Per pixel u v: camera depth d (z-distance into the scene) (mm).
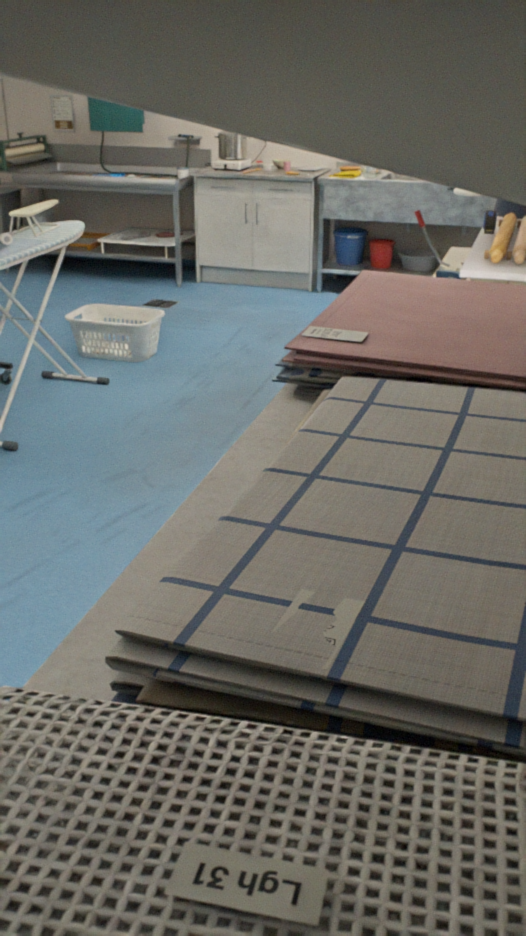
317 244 7258
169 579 386
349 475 483
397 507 448
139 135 7761
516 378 646
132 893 232
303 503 452
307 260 7167
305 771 276
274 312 6696
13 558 3440
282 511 444
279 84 157
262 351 5824
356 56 151
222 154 7217
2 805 261
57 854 244
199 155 7659
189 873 234
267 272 7378
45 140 7961
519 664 327
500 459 500
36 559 3434
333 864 243
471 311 807
